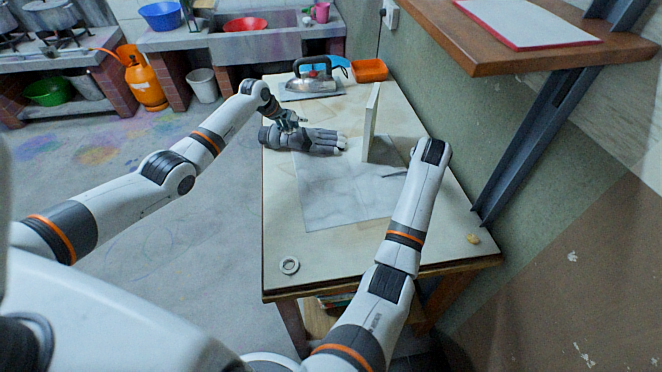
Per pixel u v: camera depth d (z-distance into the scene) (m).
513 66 0.362
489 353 0.865
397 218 0.568
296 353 1.291
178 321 0.238
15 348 0.201
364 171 0.927
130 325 0.230
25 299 0.245
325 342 0.346
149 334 0.226
